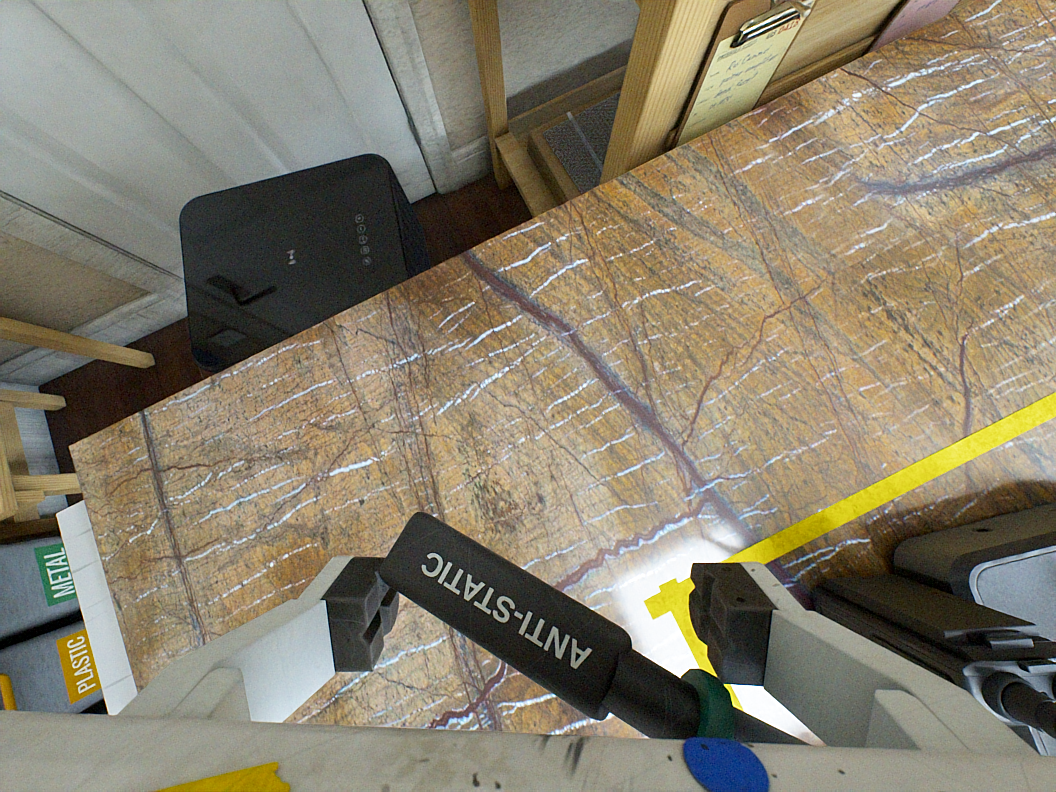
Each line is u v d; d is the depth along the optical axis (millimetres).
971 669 181
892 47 352
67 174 737
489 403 325
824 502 297
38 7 544
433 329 338
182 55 658
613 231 341
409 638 301
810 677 68
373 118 898
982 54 345
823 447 303
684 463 308
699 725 69
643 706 70
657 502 304
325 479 324
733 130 349
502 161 1088
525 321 334
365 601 80
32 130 661
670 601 293
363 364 337
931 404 303
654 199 344
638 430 314
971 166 330
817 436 304
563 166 908
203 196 681
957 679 184
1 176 694
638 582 296
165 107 708
